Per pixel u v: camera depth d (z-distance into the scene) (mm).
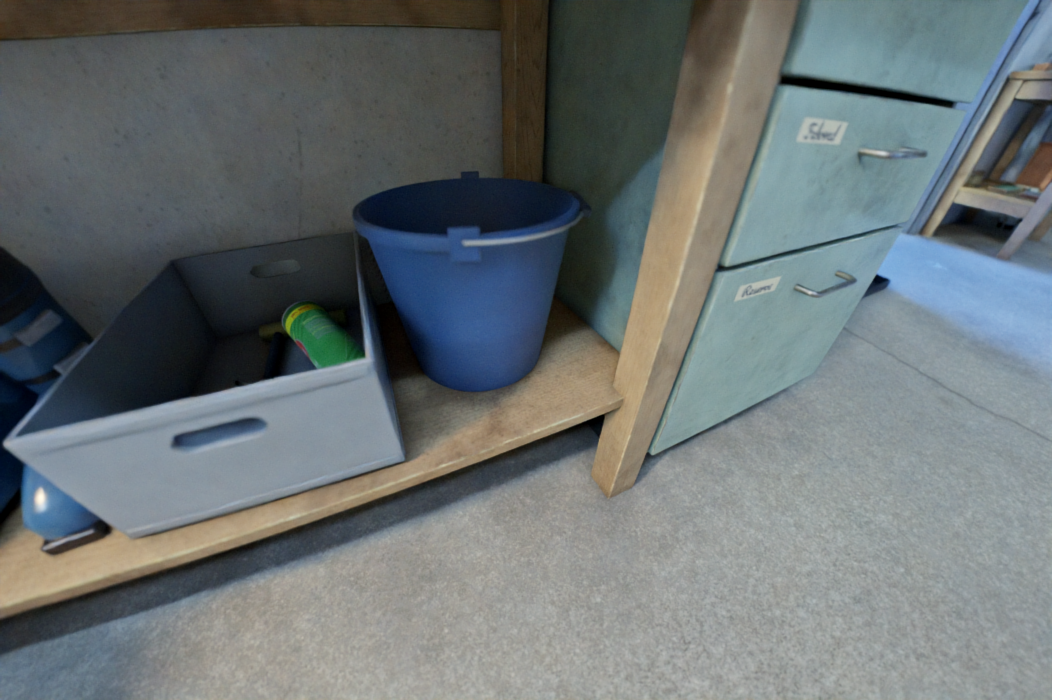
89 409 315
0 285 291
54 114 402
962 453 674
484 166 689
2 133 387
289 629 466
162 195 502
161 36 411
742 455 706
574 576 531
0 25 336
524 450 730
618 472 582
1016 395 805
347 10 468
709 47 267
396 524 601
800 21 256
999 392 818
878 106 347
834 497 618
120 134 444
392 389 507
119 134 443
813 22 254
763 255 404
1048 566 477
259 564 538
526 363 526
